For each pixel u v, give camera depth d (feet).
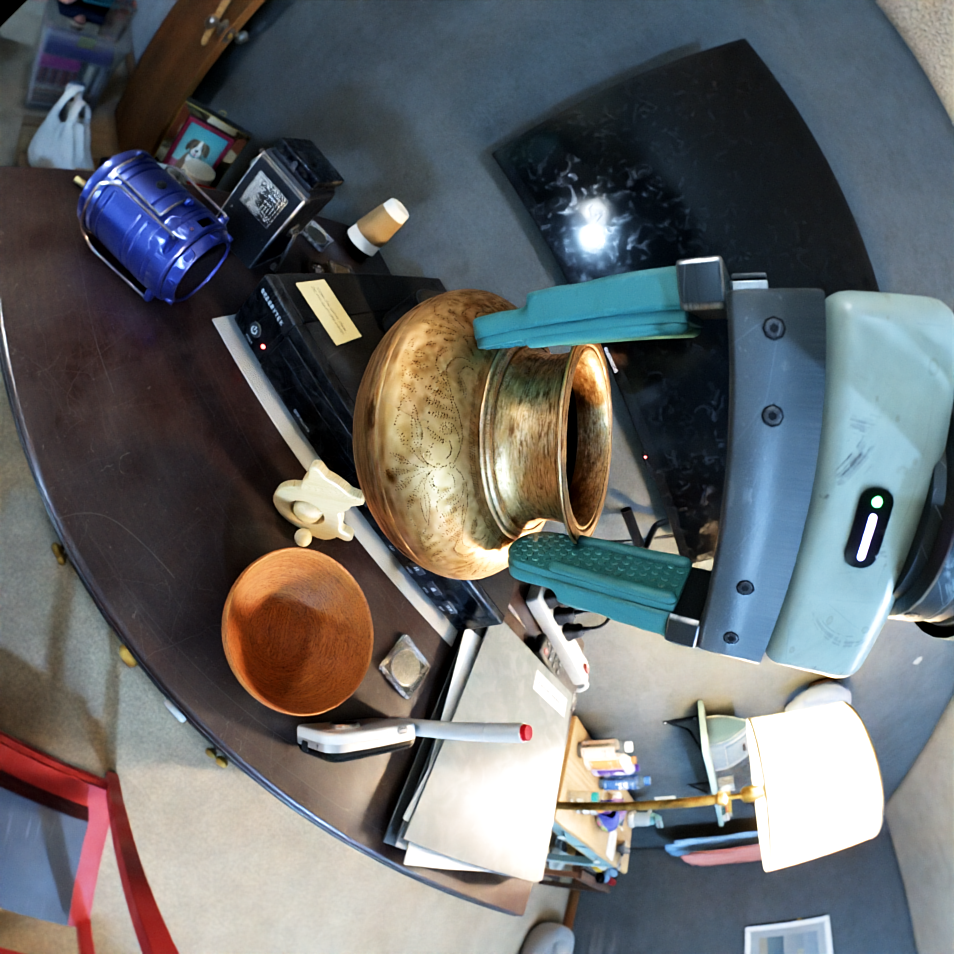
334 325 0.965
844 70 0.724
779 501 0.206
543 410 0.410
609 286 0.256
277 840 2.255
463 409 0.391
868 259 1.152
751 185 1.269
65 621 1.557
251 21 1.335
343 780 0.728
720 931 3.204
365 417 0.390
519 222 2.052
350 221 2.333
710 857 4.266
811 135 0.953
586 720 3.976
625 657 3.334
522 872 0.901
